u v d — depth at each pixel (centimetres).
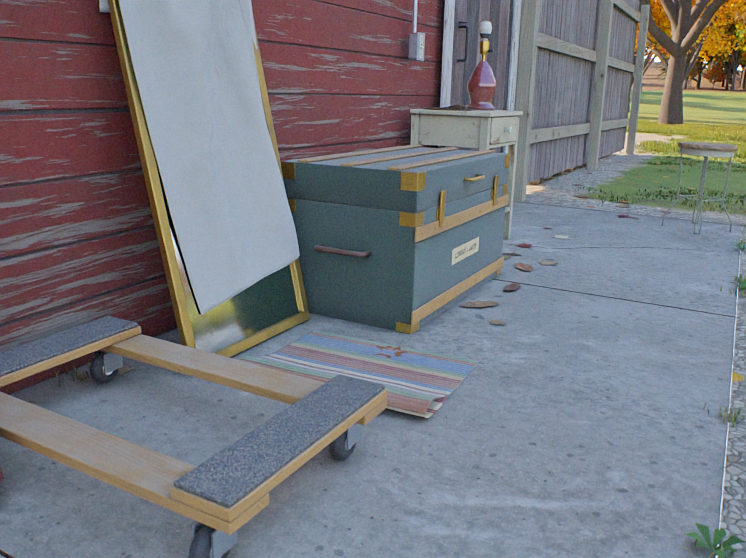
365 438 135.6
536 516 111.4
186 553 100.0
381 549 102.4
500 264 258.3
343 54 248.9
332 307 205.7
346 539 104.6
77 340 145.2
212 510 91.1
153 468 102.4
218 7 176.9
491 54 376.5
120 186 168.1
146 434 134.3
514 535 106.4
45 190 149.4
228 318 174.8
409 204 185.7
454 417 145.4
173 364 142.3
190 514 93.5
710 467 127.2
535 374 168.9
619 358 180.5
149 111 154.9
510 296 233.6
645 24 809.5
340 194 195.5
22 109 141.4
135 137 169.9
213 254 170.9
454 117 282.9
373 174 188.9
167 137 160.1
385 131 286.5
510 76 405.9
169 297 189.0
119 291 172.9
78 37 150.7
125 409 144.4
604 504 115.0
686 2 1784.7
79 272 160.9
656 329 203.9
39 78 143.7
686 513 112.7
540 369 172.0
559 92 533.6
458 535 106.2
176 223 160.5
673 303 230.5
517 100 424.7
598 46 617.8
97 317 167.8
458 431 139.4
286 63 219.9
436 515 111.2
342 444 124.3
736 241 337.0
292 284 199.2
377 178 188.6
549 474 124.1
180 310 159.4
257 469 98.1
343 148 258.9
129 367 166.2
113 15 148.7
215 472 96.9
